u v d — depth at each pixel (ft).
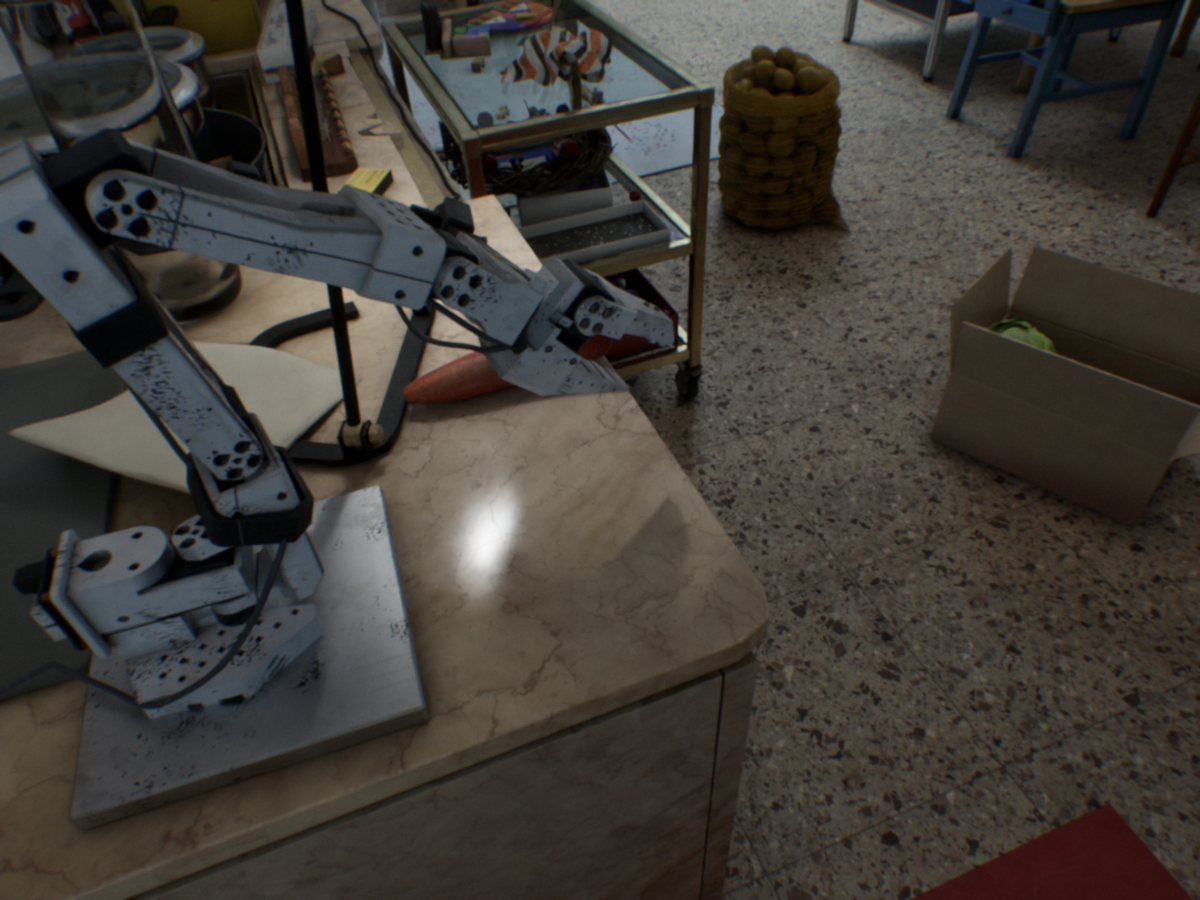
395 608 1.473
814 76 7.068
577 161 5.302
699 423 5.982
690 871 2.072
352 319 2.249
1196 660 4.391
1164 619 4.584
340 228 1.075
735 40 12.028
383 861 1.442
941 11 9.879
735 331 6.783
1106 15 7.954
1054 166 8.601
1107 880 3.638
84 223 0.929
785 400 6.116
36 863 1.229
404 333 2.186
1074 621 4.606
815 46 11.657
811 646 4.581
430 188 2.962
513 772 1.411
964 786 3.972
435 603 1.537
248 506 1.216
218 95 3.768
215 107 3.490
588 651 1.443
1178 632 4.519
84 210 0.922
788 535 5.171
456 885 1.615
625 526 1.650
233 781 1.295
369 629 1.443
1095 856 3.712
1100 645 4.487
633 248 5.179
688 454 5.753
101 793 1.251
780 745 4.173
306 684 1.370
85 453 1.718
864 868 3.728
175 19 3.692
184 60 3.586
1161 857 3.694
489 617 1.507
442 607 1.529
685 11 13.175
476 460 1.814
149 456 1.732
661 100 4.509
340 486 1.778
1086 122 9.339
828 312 6.907
